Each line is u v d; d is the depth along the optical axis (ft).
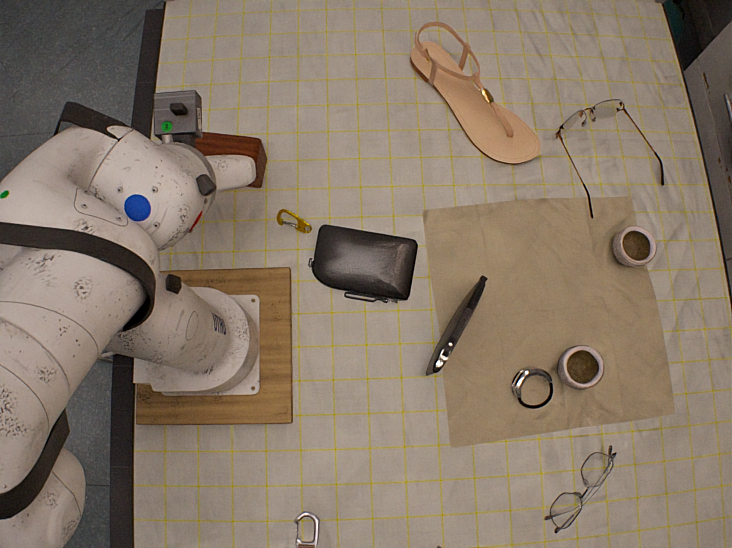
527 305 2.490
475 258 2.539
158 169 1.333
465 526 2.265
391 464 2.323
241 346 2.133
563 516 2.277
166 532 2.237
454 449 2.341
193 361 1.833
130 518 2.255
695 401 2.398
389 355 2.433
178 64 2.764
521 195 2.620
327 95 2.729
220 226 2.560
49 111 5.346
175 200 1.343
